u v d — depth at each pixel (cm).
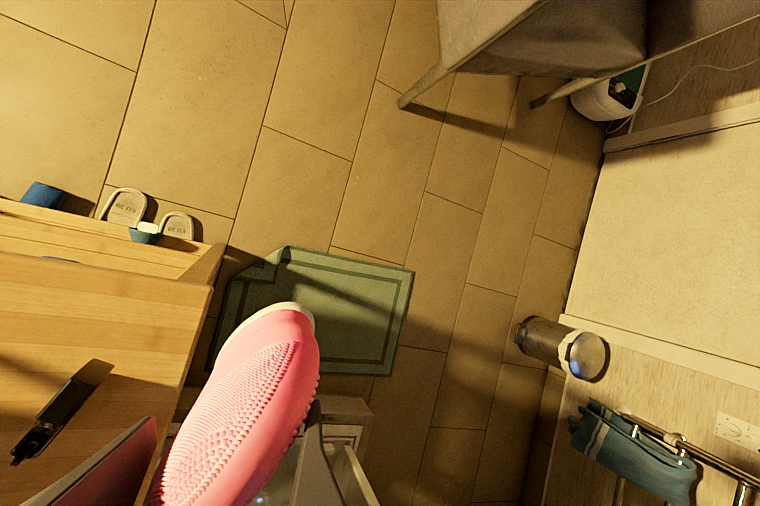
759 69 126.6
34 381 23.9
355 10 111.5
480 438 147.2
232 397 11.2
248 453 10.1
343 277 115.4
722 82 134.4
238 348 14.8
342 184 113.6
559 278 161.4
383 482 128.5
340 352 116.9
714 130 132.1
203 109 95.6
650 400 126.5
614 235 152.1
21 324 23.4
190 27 93.4
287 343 12.7
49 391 24.3
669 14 96.6
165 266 53.5
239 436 10.1
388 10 116.2
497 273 145.3
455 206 133.6
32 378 23.9
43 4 82.4
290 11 103.4
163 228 92.1
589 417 127.1
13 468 23.9
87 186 86.8
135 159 90.2
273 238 105.5
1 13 80.1
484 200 139.5
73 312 24.4
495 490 152.6
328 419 105.0
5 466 23.8
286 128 104.9
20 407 23.8
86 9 85.1
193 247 82.0
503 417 152.1
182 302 26.9
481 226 139.8
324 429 103.2
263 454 10.3
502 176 142.5
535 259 154.0
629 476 113.4
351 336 118.2
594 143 164.2
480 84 134.3
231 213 100.1
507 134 141.9
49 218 71.6
